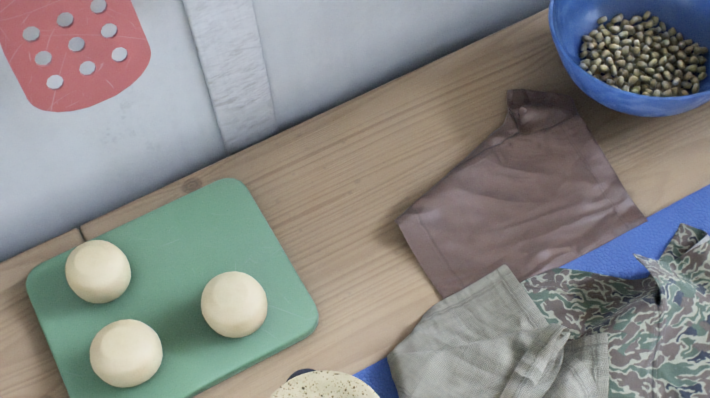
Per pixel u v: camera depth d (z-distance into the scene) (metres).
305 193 0.828
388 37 0.865
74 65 0.606
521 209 0.805
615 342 0.708
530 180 0.819
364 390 0.634
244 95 0.820
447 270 0.780
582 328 0.742
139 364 0.710
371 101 0.876
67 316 0.766
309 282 0.783
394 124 0.861
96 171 0.806
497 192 0.813
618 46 0.864
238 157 0.850
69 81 0.610
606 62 0.859
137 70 0.626
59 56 0.599
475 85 0.880
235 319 0.724
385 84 0.886
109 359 0.708
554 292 0.758
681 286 0.729
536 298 0.756
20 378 0.752
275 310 0.761
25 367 0.756
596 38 0.875
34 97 0.605
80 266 0.749
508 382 0.710
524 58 0.893
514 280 0.763
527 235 0.791
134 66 0.623
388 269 0.786
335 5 0.799
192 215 0.810
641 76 0.848
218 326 0.730
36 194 0.791
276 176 0.838
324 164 0.842
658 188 0.814
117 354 0.709
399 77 0.889
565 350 0.727
